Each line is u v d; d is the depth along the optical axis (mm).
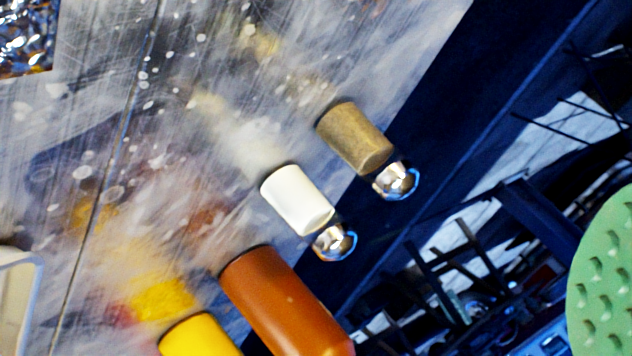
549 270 6719
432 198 4503
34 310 495
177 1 343
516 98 3950
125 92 372
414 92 3015
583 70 4335
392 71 546
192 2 350
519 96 3955
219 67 405
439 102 3283
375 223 4166
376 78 539
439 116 3426
